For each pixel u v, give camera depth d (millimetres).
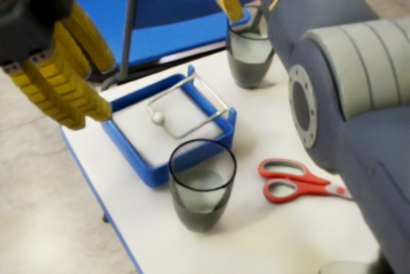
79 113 656
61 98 631
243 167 961
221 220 899
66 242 1727
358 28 453
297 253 869
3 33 543
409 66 431
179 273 841
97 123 1004
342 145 417
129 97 994
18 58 568
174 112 987
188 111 990
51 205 1802
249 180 946
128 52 1441
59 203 1808
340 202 928
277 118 1029
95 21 1625
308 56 450
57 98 623
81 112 662
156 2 1324
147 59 1552
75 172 1882
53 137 1964
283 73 1098
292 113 496
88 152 965
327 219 907
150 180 911
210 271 845
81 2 1673
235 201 921
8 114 2016
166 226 888
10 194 1818
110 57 686
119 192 921
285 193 934
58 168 1888
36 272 1661
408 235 339
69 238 1735
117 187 926
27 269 1665
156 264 848
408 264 343
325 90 432
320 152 455
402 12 2464
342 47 436
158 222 891
